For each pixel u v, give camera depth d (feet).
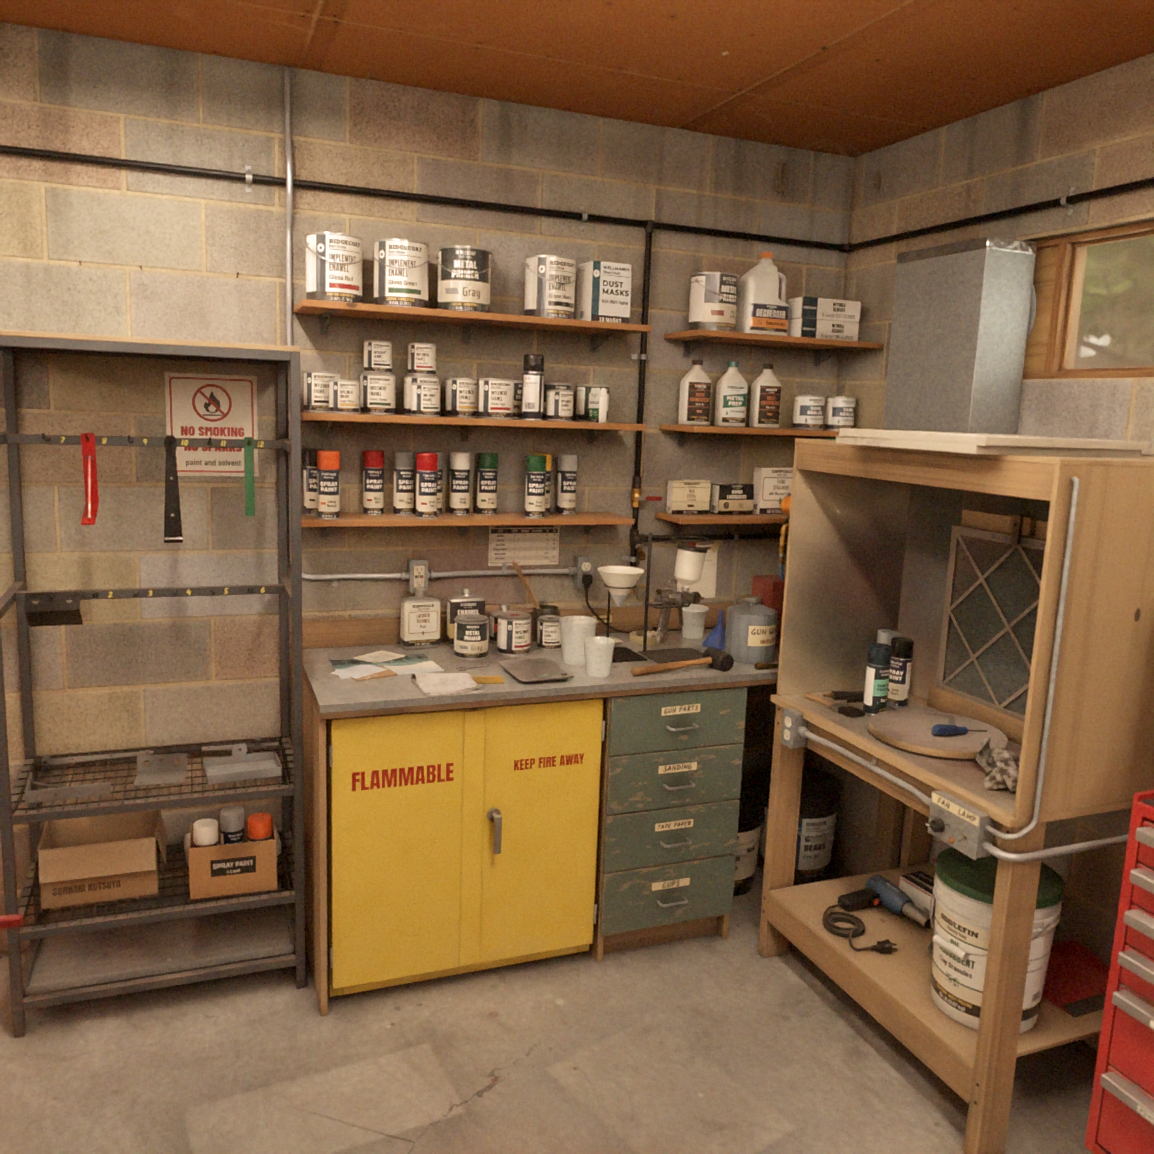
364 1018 8.848
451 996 9.231
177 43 8.712
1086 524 6.683
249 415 9.617
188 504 9.548
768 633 10.226
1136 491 6.808
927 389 9.737
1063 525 6.606
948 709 9.305
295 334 9.654
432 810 8.970
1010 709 8.690
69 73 8.597
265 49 8.782
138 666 9.626
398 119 9.676
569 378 10.782
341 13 7.897
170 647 9.706
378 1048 8.445
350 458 10.050
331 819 8.640
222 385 9.481
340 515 9.850
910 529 9.920
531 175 10.254
